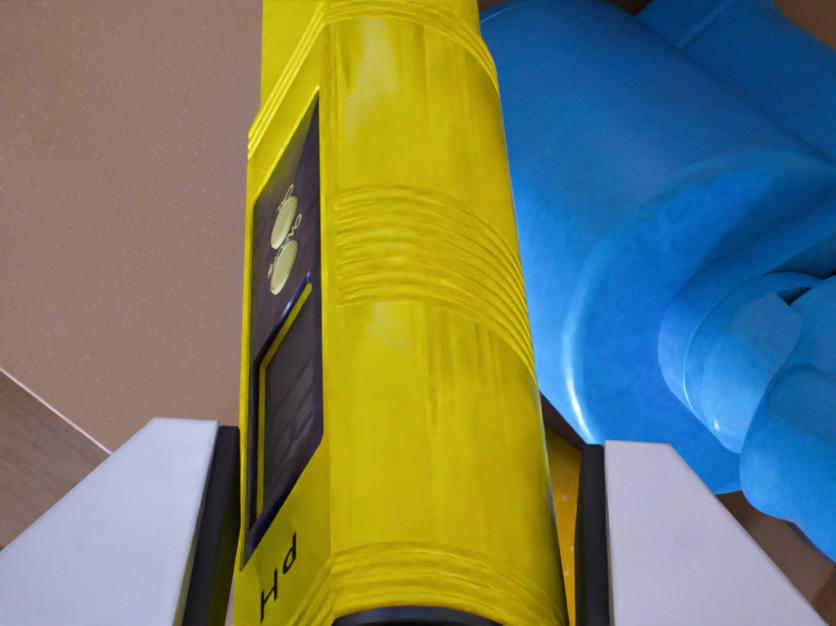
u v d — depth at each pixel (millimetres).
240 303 646
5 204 613
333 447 220
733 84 601
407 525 210
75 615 199
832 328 513
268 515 232
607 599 210
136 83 612
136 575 205
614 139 558
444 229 250
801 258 536
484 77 286
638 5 651
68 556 207
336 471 217
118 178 620
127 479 219
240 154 629
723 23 622
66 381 638
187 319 643
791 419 505
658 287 542
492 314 243
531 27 619
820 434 496
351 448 219
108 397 644
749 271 536
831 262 539
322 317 239
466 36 290
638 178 541
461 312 239
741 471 514
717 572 209
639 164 545
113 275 631
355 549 208
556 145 570
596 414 550
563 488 652
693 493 221
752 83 597
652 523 216
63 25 600
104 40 605
